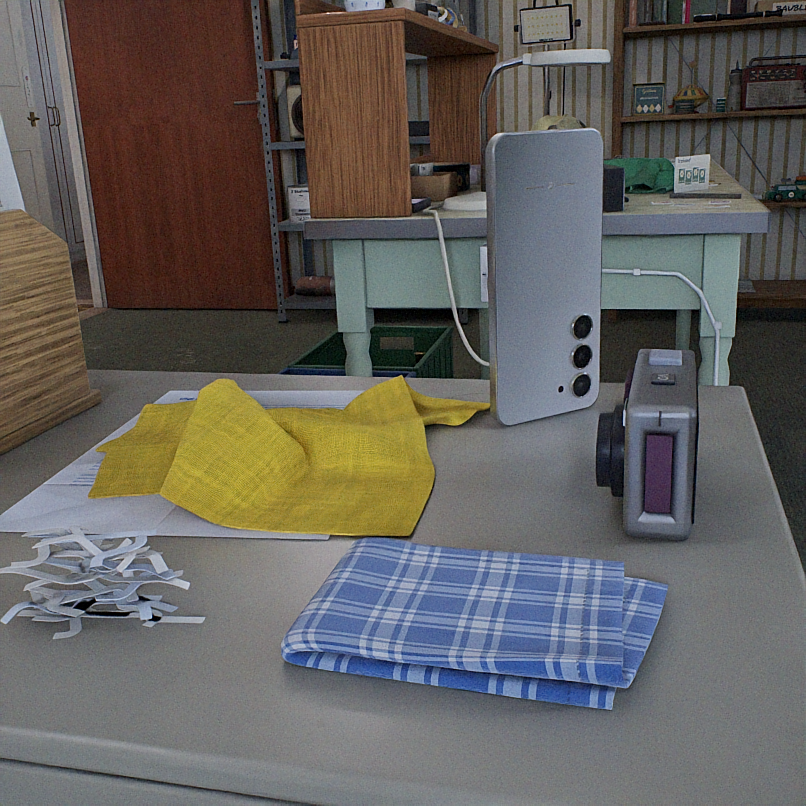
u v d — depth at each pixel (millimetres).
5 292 530
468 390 615
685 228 1311
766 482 444
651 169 1735
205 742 275
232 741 275
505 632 309
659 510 384
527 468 475
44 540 347
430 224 1401
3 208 557
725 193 1471
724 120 3992
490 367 529
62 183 6544
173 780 273
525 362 533
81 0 4416
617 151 3807
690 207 1369
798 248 4095
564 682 286
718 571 362
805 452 2449
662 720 275
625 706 283
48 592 355
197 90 4405
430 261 1471
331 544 400
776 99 3709
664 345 3613
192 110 4440
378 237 1427
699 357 3417
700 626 324
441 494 448
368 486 456
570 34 3771
